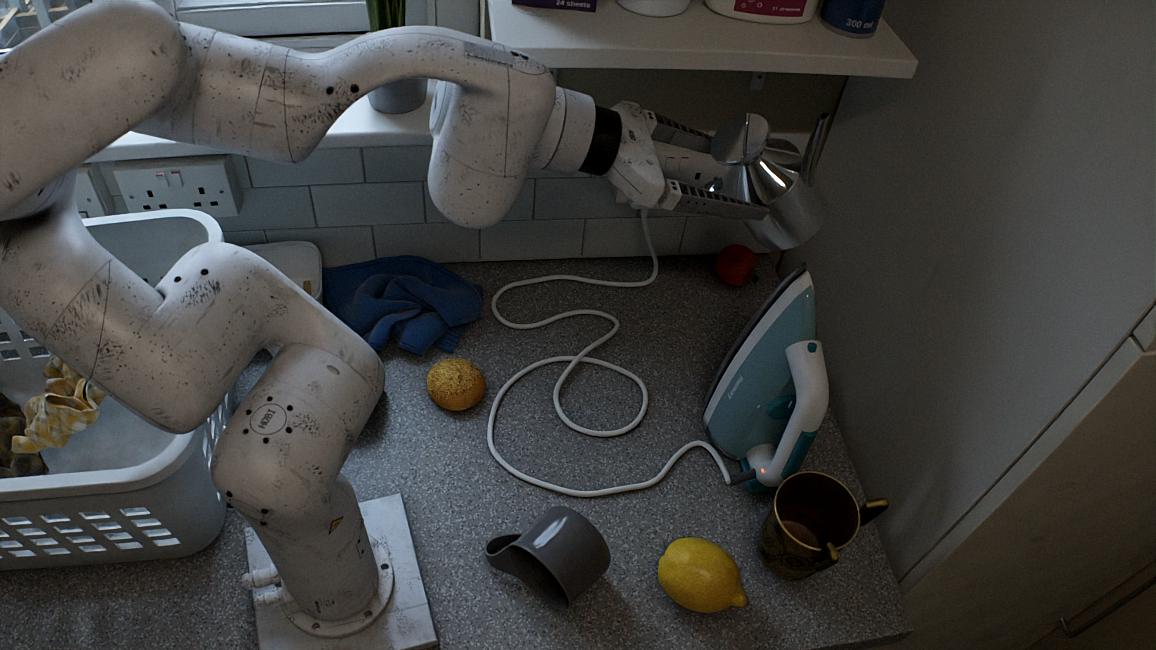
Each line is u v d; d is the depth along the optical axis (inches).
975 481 29.62
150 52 16.85
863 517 31.14
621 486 36.14
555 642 31.28
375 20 34.49
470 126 21.93
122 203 38.41
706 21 29.56
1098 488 28.91
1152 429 25.46
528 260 45.81
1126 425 24.75
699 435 38.65
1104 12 21.27
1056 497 28.73
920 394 33.53
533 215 43.24
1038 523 30.68
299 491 22.03
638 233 45.22
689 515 35.66
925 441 33.21
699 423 39.13
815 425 31.47
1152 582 38.69
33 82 15.95
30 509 25.79
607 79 37.36
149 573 31.39
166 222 32.88
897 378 35.42
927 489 33.09
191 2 37.10
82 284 19.55
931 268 32.27
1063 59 23.38
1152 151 20.09
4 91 15.78
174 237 33.48
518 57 21.75
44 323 19.29
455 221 23.95
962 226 29.90
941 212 31.28
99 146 17.13
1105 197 22.18
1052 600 41.78
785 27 29.91
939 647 45.15
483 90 20.95
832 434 39.28
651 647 31.43
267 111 20.14
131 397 20.56
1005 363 27.64
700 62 28.35
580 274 45.39
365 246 43.23
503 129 21.80
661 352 42.00
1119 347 22.24
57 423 29.34
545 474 36.52
